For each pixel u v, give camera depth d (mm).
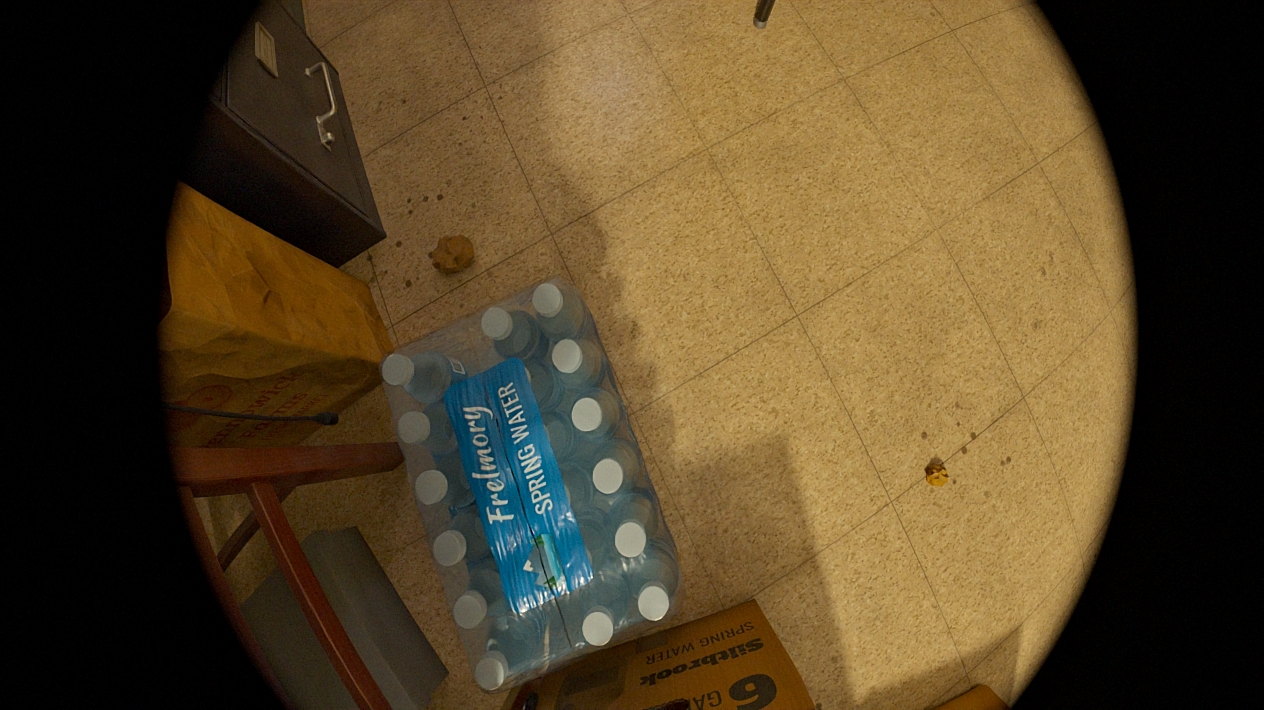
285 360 467
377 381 666
